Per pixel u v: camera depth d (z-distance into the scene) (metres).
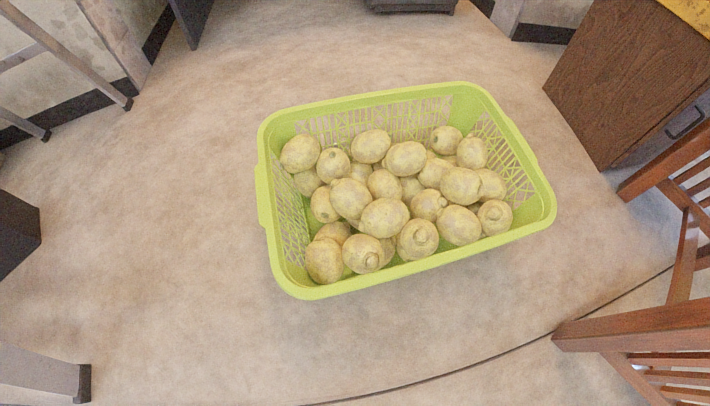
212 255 0.614
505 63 0.950
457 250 0.399
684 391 0.266
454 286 0.576
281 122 0.541
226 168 0.726
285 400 0.474
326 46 0.980
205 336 0.528
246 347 0.521
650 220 0.630
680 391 0.272
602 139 0.673
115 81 0.817
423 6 1.062
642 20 0.443
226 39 1.048
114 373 0.472
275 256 0.399
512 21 0.984
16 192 0.714
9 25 0.494
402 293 0.573
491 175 0.523
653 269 0.559
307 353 0.519
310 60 0.938
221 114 0.824
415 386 0.484
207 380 0.485
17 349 0.321
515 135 0.502
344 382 0.492
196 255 0.613
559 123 0.805
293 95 0.850
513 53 0.990
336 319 0.551
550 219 0.418
